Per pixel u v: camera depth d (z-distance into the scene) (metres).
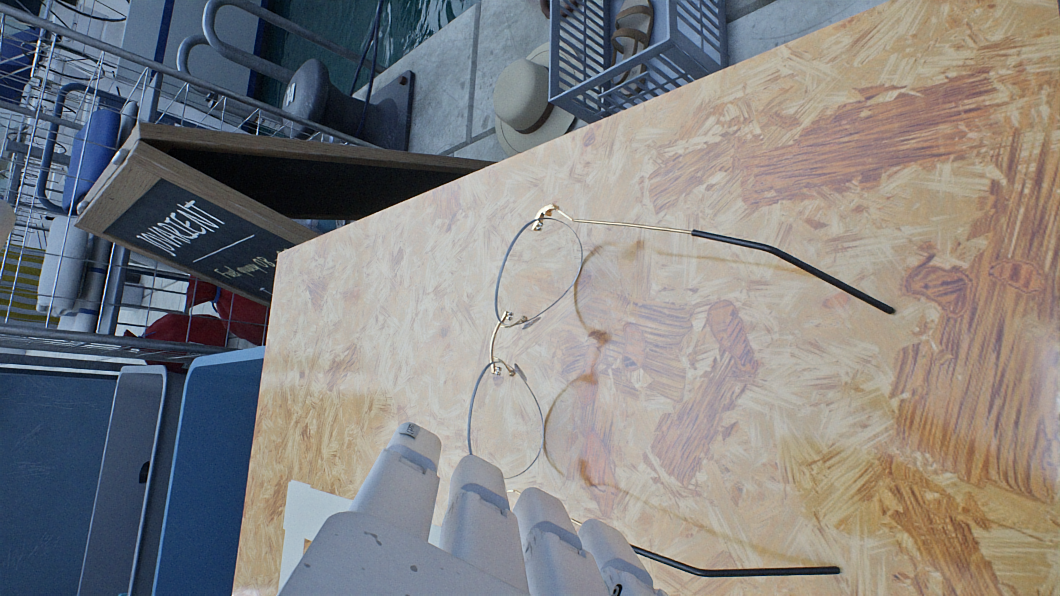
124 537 1.710
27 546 2.340
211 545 1.188
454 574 0.074
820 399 0.206
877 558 0.186
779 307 0.222
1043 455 0.162
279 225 0.926
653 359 0.259
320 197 1.365
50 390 2.339
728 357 0.233
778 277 0.224
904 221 0.196
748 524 0.217
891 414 0.189
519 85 1.538
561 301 0.306
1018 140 0.177
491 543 0.110
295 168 1.083
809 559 0.200
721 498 0.226
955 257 0.184
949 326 0.182
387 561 0.069
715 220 0.248
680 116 0.270
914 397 0.186
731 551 0.219
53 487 2.376
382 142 2.200
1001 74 0.183
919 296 0.189
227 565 1.200
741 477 0.221
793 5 1.123
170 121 2.403
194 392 1.209
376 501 0.102
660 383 0.254
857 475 0.193
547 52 1.618
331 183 1.234
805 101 0.228
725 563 0.220
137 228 1.165
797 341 0.215
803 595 0.199
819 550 0.198
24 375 2.293
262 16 2.201
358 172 1.163
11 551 2.309
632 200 0.283
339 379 0.471
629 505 0.255
